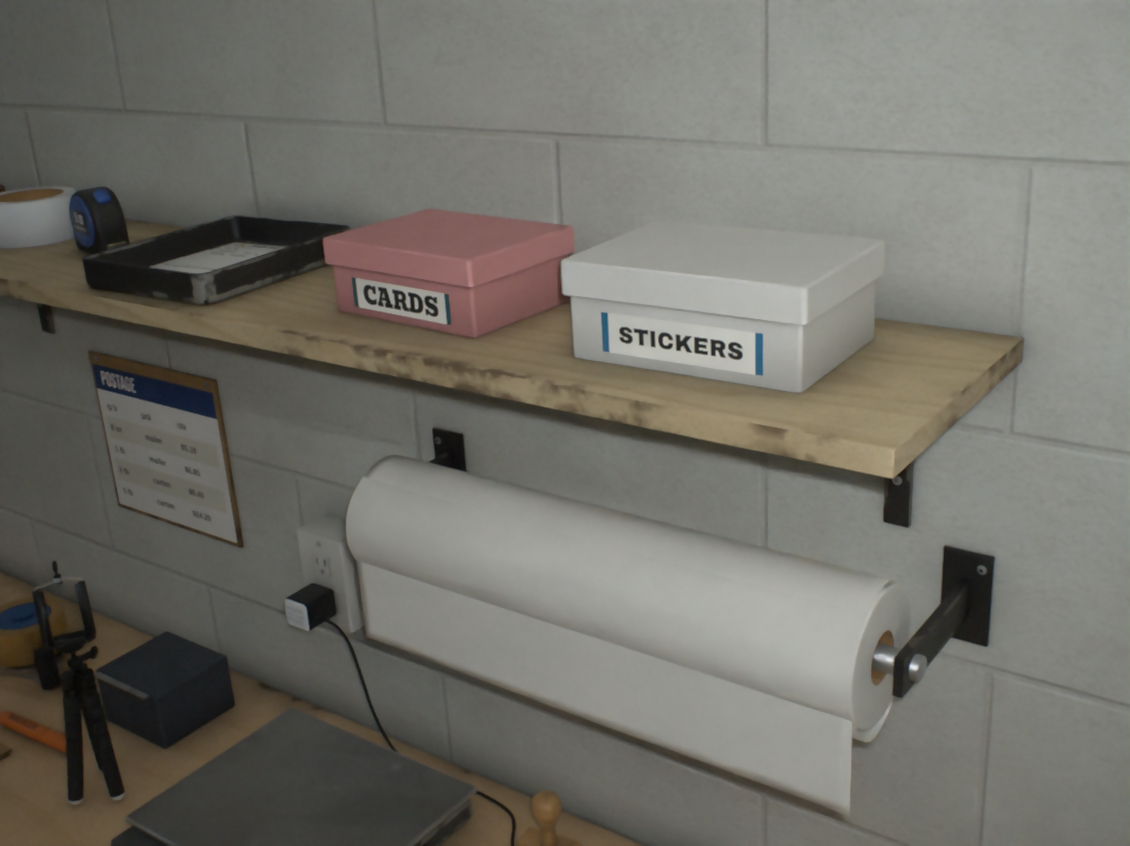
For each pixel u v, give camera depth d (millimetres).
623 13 1031
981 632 1015
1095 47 832
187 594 1710
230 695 1600
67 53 1484
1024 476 956
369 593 1201
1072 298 893
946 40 887
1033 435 941
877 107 932
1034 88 863
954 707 1057
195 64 1358
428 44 1161
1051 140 867
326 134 1276
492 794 1419
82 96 1494
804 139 973
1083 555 948
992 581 997
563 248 1047
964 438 975
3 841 1391
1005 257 911
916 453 775
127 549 1765
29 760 1529
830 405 815
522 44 1100
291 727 1485
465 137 1171
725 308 842
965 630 1023
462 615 1132
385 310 1047
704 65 1003
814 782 955
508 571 1069
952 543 1009
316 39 1242
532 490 1116
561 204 1130
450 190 1202
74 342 1675
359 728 1552
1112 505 923
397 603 1181
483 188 1178
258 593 1609
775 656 929
